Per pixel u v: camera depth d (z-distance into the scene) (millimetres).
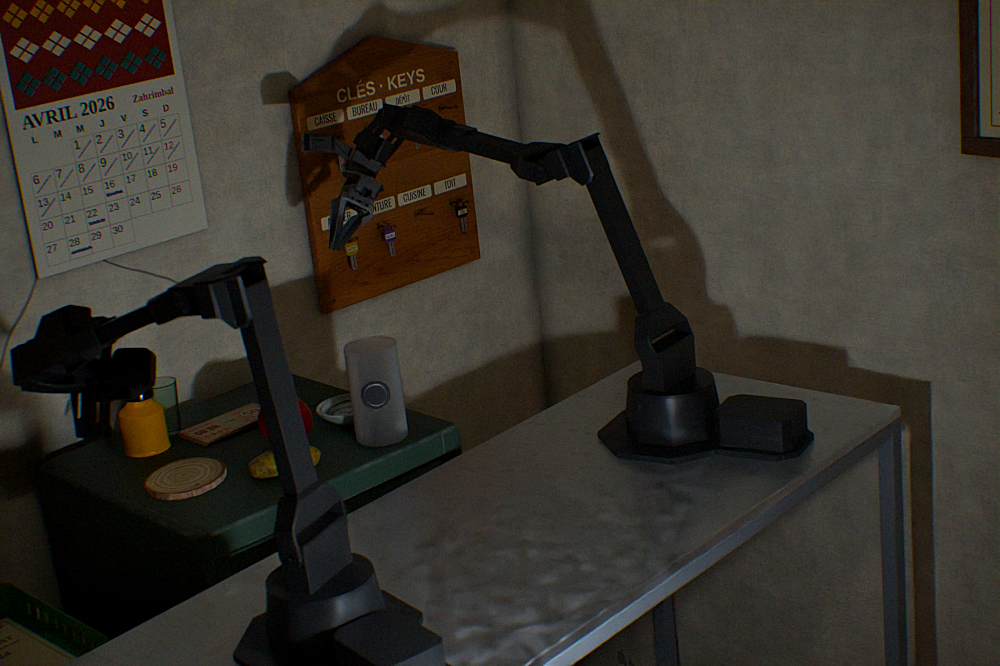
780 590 2956
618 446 2340
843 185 2598
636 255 2328
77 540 2424
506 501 2223
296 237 2771
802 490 2222
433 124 2436
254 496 2266
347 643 1787
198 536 2162
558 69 2973
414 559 2086
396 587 2018
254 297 1783
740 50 2665
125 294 2563
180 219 2599
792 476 2208
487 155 2404
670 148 2836
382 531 2173
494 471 2322
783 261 2730
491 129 3038
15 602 2293
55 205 2446
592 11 2871
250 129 2672
